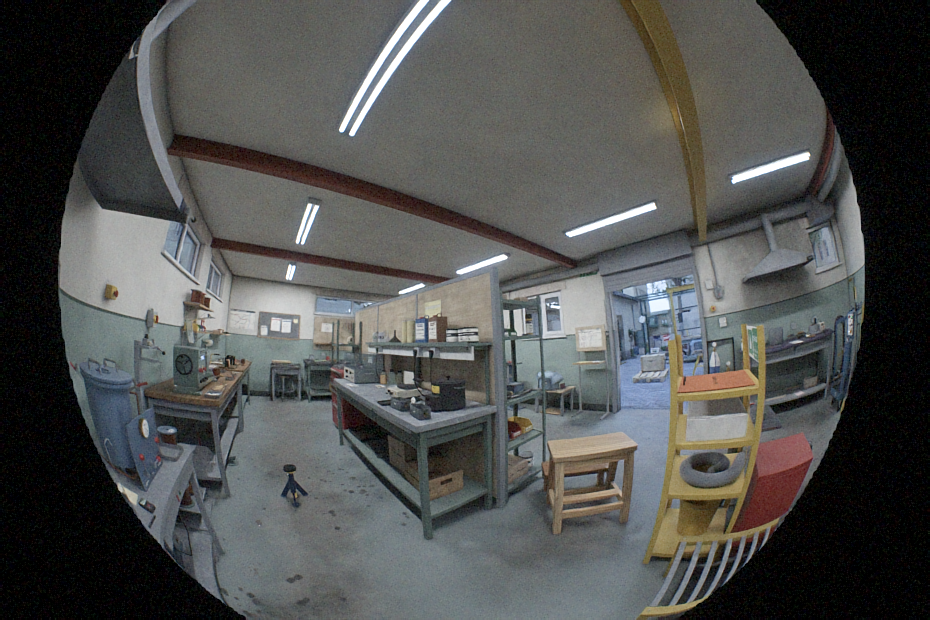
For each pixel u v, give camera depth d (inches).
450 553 40.62
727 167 60.50
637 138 58.58
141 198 21.60
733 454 29.39
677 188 79.78
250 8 19.52
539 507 57.99
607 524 42.85
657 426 98.67
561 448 55.83
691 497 24.77
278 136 54.01
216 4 13.97
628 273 144.56
